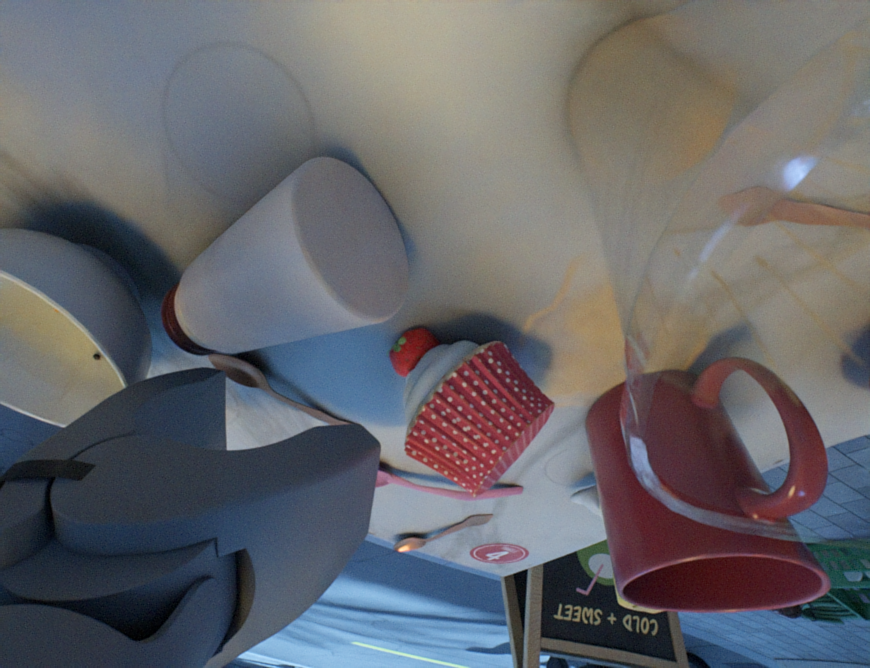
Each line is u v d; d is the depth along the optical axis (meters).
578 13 0.124
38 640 0.083
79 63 0.147
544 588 0.866
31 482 0.108
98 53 0.144
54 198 0.187
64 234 0.200
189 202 0.182
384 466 0.298
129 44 0.141
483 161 0.159
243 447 0.307
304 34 0.136
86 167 0.175
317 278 0.123
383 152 0.161
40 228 0.199
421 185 0.167
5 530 0.095
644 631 0.872
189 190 0.178
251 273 0.134
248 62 0.143
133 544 0.104
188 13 0.134
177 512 0.110
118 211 0.188
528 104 0.144
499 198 0.167
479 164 0.160
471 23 0.130
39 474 0.110
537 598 0.843
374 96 0.148
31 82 0.153
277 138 0.160
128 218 0.190
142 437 0.137
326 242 0.130
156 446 0.135
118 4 0.133
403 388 0.242
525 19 0.127
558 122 0.147
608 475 0.199
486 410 0.167
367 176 0.167
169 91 0.151
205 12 0.133
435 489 0.291
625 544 0.169
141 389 0.166
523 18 0.127
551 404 0.175
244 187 0.175
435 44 0.135
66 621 0.086
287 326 0.144
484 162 0.159
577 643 0.810
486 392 0.170
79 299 0.157
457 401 0.169
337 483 0.152
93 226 0.195
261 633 0.143
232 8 0.132
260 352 0.237
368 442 0.178
